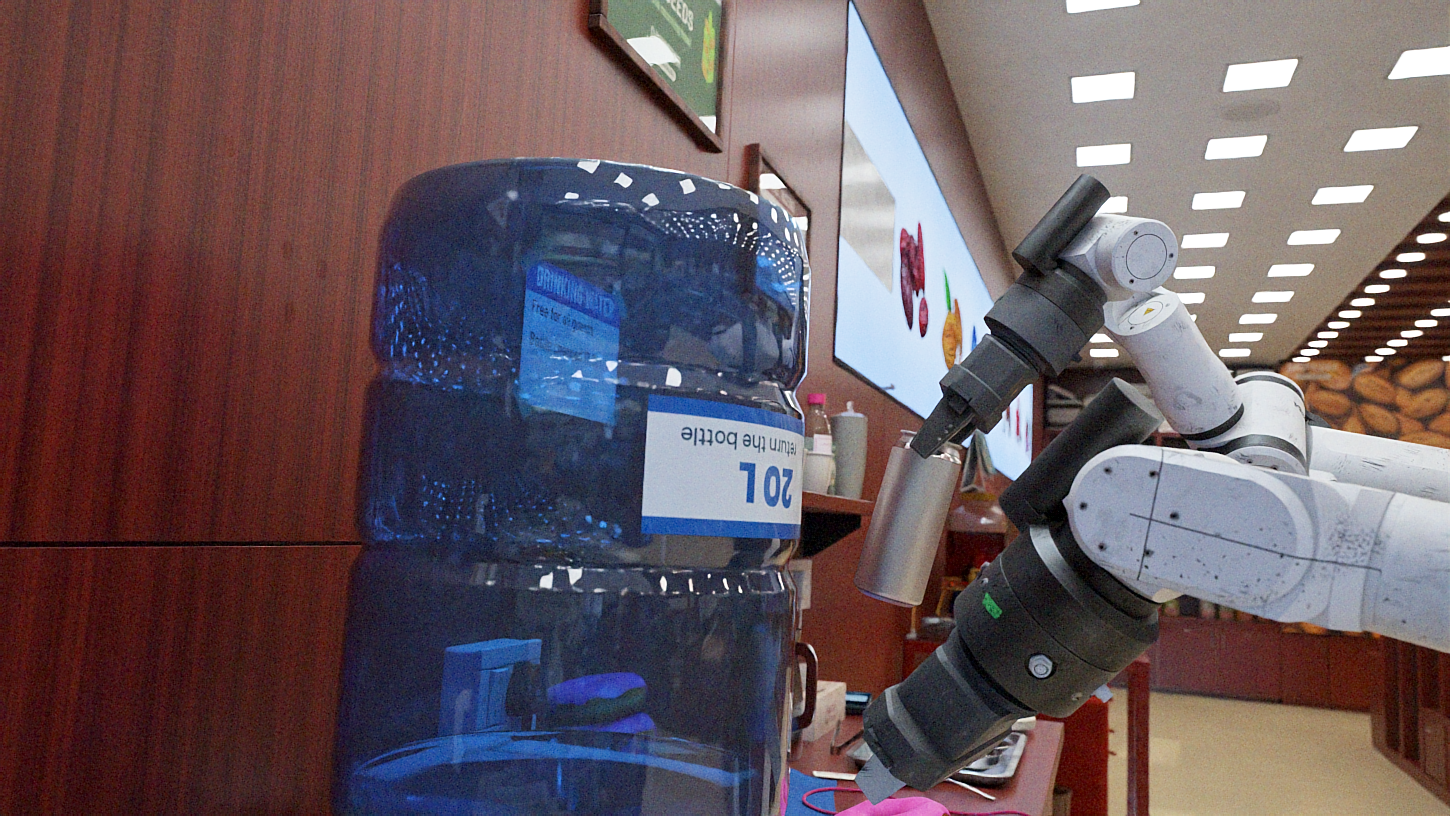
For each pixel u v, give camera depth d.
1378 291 6.535
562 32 1.089
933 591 3.489
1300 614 0.470
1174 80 3.623
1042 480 0.581
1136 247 0.920
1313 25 3.208
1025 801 1.290
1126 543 0.509
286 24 0.726
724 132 1.549
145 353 0.623
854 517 1.947
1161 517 0.499
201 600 0.663
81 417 0.585
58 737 0.576
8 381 0.547
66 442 0.577
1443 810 5.244
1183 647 8.772
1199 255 5.765
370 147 0.809
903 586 0.956
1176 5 3.124
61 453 0.575
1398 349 8.091
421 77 0.868
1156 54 3.438
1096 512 0.520
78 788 0.587
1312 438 1.024
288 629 0.734
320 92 0.758
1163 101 3.797
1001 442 5.692
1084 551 0.527
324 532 0.766
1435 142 4.061
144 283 0.622
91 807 0.595
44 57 0.564
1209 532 0.485
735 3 1.588
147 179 0.624
